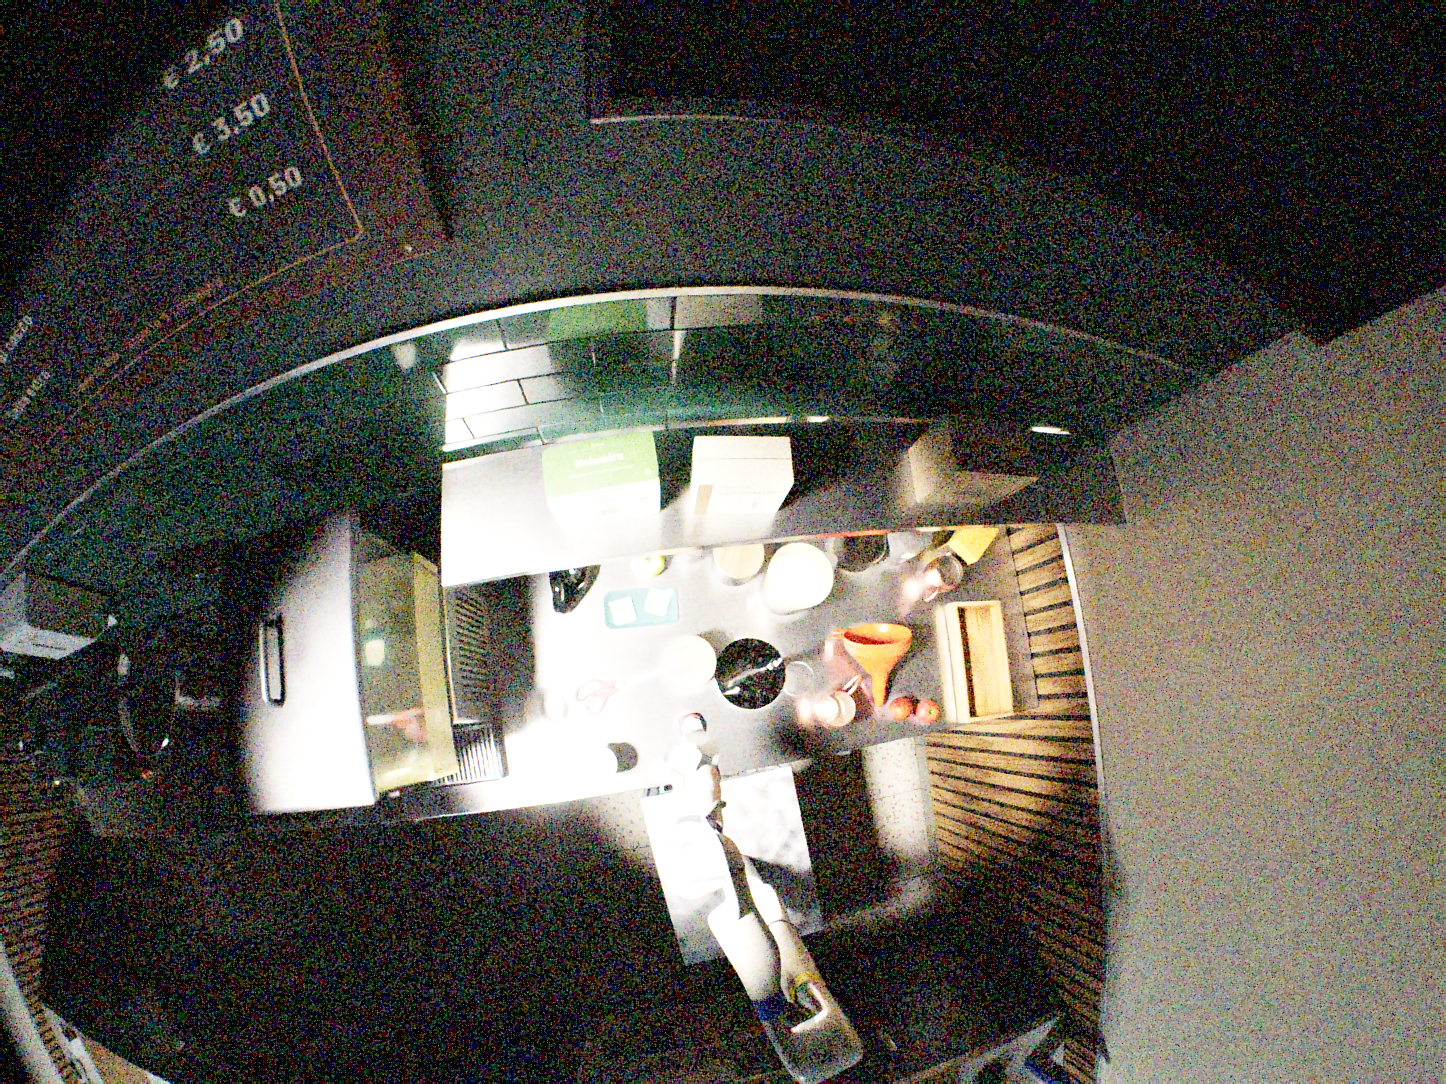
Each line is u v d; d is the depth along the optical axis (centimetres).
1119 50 13.2
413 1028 150.7
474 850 181.6
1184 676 94.6
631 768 115.9
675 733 119.0
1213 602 84.8
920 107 21.7
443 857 177.7
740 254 44.3
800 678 127.1
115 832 64.1
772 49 16.6
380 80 10.9
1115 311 56.0
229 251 15.2
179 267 12.1
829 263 47.5
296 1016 141.9
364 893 165.4
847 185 36.1
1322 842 61.6
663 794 128.2
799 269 48.0
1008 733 163.1
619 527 74.6
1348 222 19.3
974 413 88.6
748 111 21.5
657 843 126.7
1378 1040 38.2
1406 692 45.6
